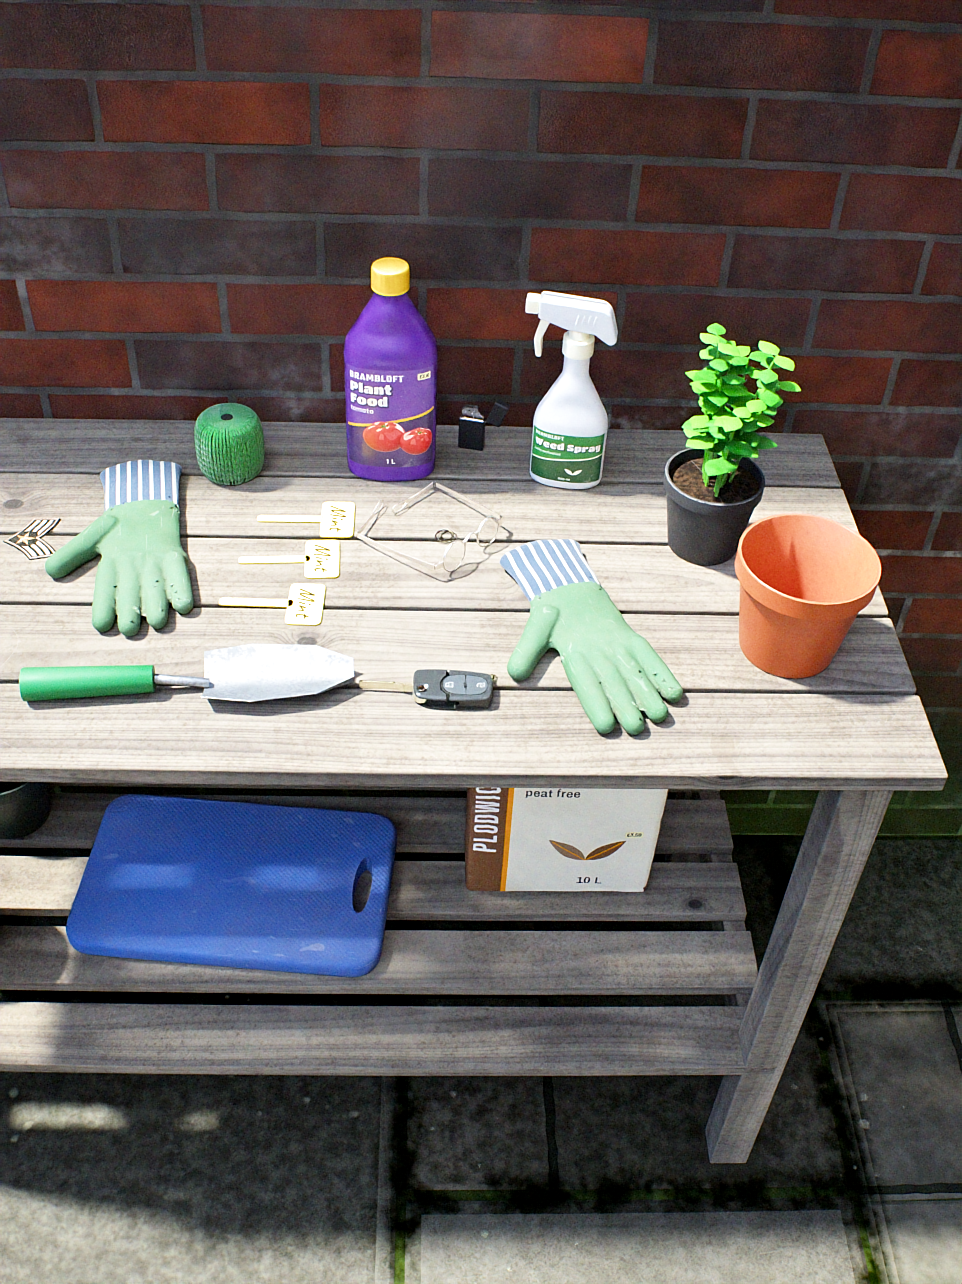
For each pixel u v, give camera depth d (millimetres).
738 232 1432
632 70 1310
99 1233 1633
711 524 1345
